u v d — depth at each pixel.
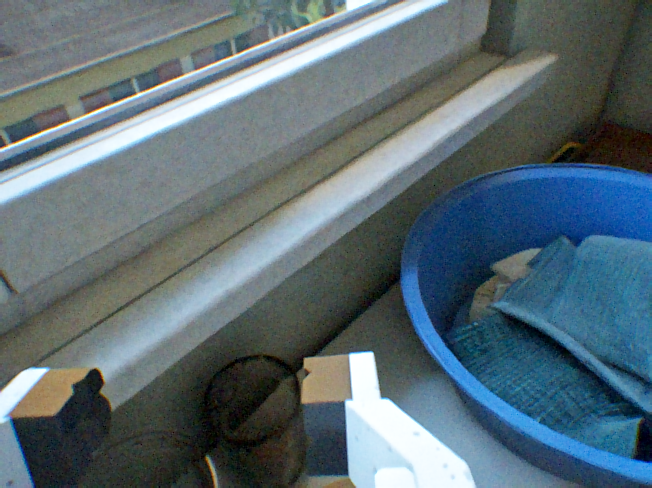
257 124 0.351
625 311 0.452
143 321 0.302
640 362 0.430
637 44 0.888
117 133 0.301
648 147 0.880
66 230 0.279
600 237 0.503
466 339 0.441
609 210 0.521
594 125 0.985
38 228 0.267
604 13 0.754
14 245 0.262
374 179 0.402
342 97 0.406
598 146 0.907
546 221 0.542
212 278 0.327
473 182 0.518
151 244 0.356
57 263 0.284
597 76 0.863
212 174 0.340
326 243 0.375
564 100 0.786
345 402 0.089
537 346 0.453
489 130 0.621
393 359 0.497
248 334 0.426
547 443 0.300
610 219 0.524
